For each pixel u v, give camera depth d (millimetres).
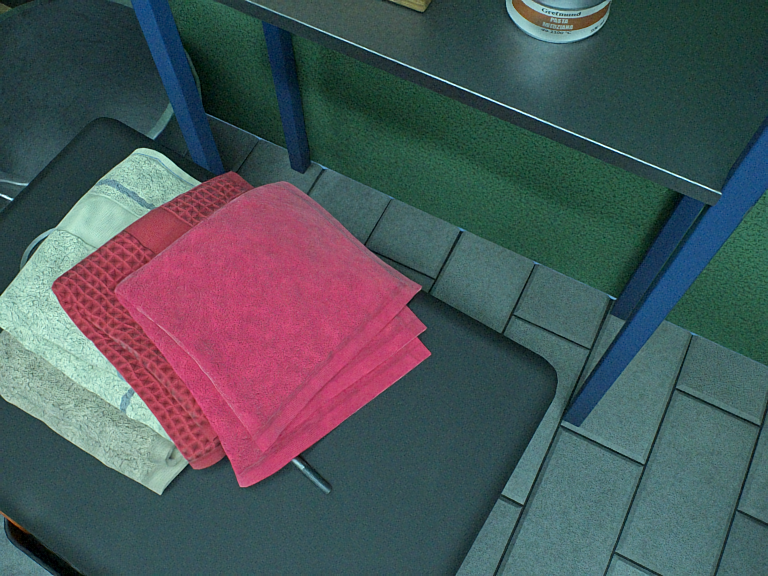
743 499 825
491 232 943
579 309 922
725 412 869
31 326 428
